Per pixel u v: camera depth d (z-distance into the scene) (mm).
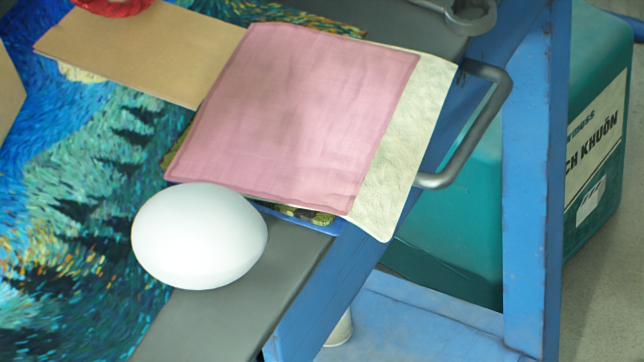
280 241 926
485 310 1735
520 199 1493
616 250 2021
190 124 978
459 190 1762
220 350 877
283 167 949
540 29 1308
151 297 900
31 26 1050
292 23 1032
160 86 1005
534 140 1419
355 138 958
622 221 2052
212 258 862
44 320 891
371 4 1057
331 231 927
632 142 2142
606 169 1942
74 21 1047
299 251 921
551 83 1357
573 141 1811
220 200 867
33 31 1046
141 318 890
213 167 951
